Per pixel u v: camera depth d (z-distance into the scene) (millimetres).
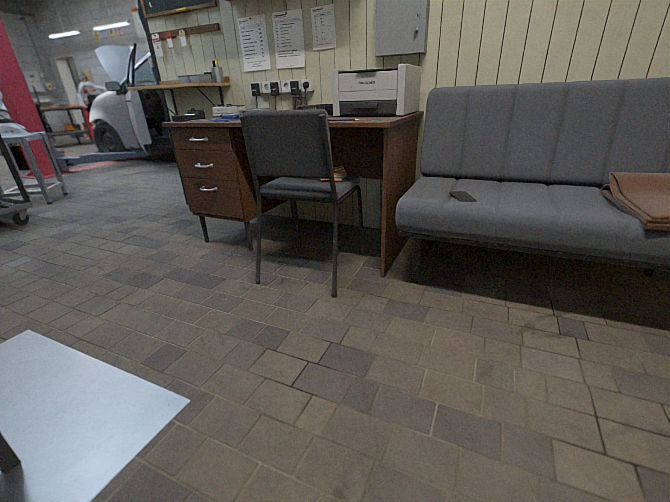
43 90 9617
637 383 1065
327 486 823
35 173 3090
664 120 1364
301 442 929
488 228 1311
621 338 1252
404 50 1754
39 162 4317
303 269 1837
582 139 1492
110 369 1209
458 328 1340
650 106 1370
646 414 965
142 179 4063
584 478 817
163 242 2261
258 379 1141
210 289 1688
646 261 1155
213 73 2261
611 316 1370
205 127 1793
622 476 818
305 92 2080
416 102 1744
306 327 1384
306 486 825
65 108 7140
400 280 1691
